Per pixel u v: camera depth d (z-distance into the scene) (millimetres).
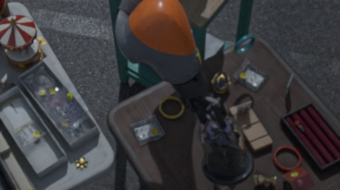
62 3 3297
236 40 2709
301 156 1877
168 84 2087
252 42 1976
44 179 1960
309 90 1997
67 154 1997
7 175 1899
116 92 2939
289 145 1902
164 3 1333
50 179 1957
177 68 1380
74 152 1997
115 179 2693
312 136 1882
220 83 2007
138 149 1970
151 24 1329
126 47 1383
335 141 1863
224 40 3013
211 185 1868
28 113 2095
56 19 3242
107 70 3016
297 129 1902
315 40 2937
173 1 1349
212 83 2036
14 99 2135
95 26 3178
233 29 3041
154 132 1983
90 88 2973
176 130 1987
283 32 2988
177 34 1335
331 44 2911
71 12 3254
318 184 1821
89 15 3224
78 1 3289
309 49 2914
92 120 2003
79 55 3091
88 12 3237
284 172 1857
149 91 2083
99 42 3118
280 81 2031
